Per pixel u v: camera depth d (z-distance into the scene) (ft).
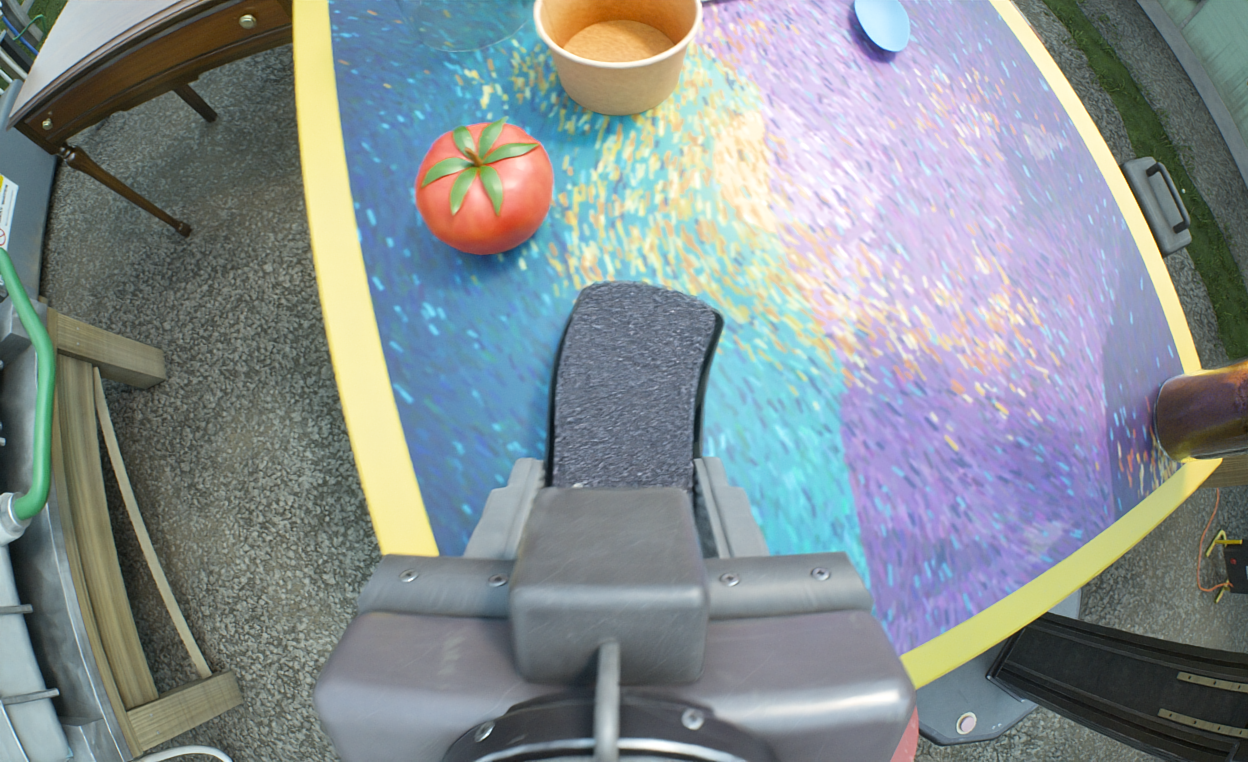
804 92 0.846
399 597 0.353
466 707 0.268
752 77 0.850
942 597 0.701
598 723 0.214
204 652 3.667
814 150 0.825
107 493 3.897
